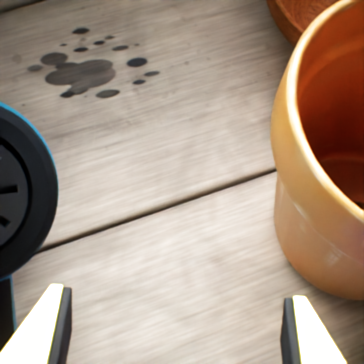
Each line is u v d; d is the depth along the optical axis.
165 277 0.564
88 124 0.597
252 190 0.598
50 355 0.219
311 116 0.559
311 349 0.223
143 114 0.606
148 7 0.640
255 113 0.621
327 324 0.569
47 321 0.227
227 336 0.556
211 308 0.561
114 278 0.558
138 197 0.582
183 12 0.643
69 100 0.601
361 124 0.588
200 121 0.611
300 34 0.588
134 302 0.555
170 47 0.630
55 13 0.626
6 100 0.594
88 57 0.617
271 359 0.555
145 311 0.553
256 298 0.568
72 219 0.569
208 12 0.647
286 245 0.566
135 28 0.632
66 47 0.617
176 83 0.620
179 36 0.635
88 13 0.630
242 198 0.594
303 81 0.519
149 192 0.585
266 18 0.653
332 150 0.601
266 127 0.618
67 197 0.574
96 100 0.605
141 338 0.546
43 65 0.608
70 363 0.534
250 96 0.625
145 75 0.617
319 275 0.554
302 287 0.576
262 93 0.628
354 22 0.520
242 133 0.613
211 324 0.557
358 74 0.553
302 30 0.586
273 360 0.554
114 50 0.621
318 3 0.656
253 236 0.585
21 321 0.539
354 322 0.573
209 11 0.647
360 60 0.544
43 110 0.595
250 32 0.646
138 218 0.583
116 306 0.552
